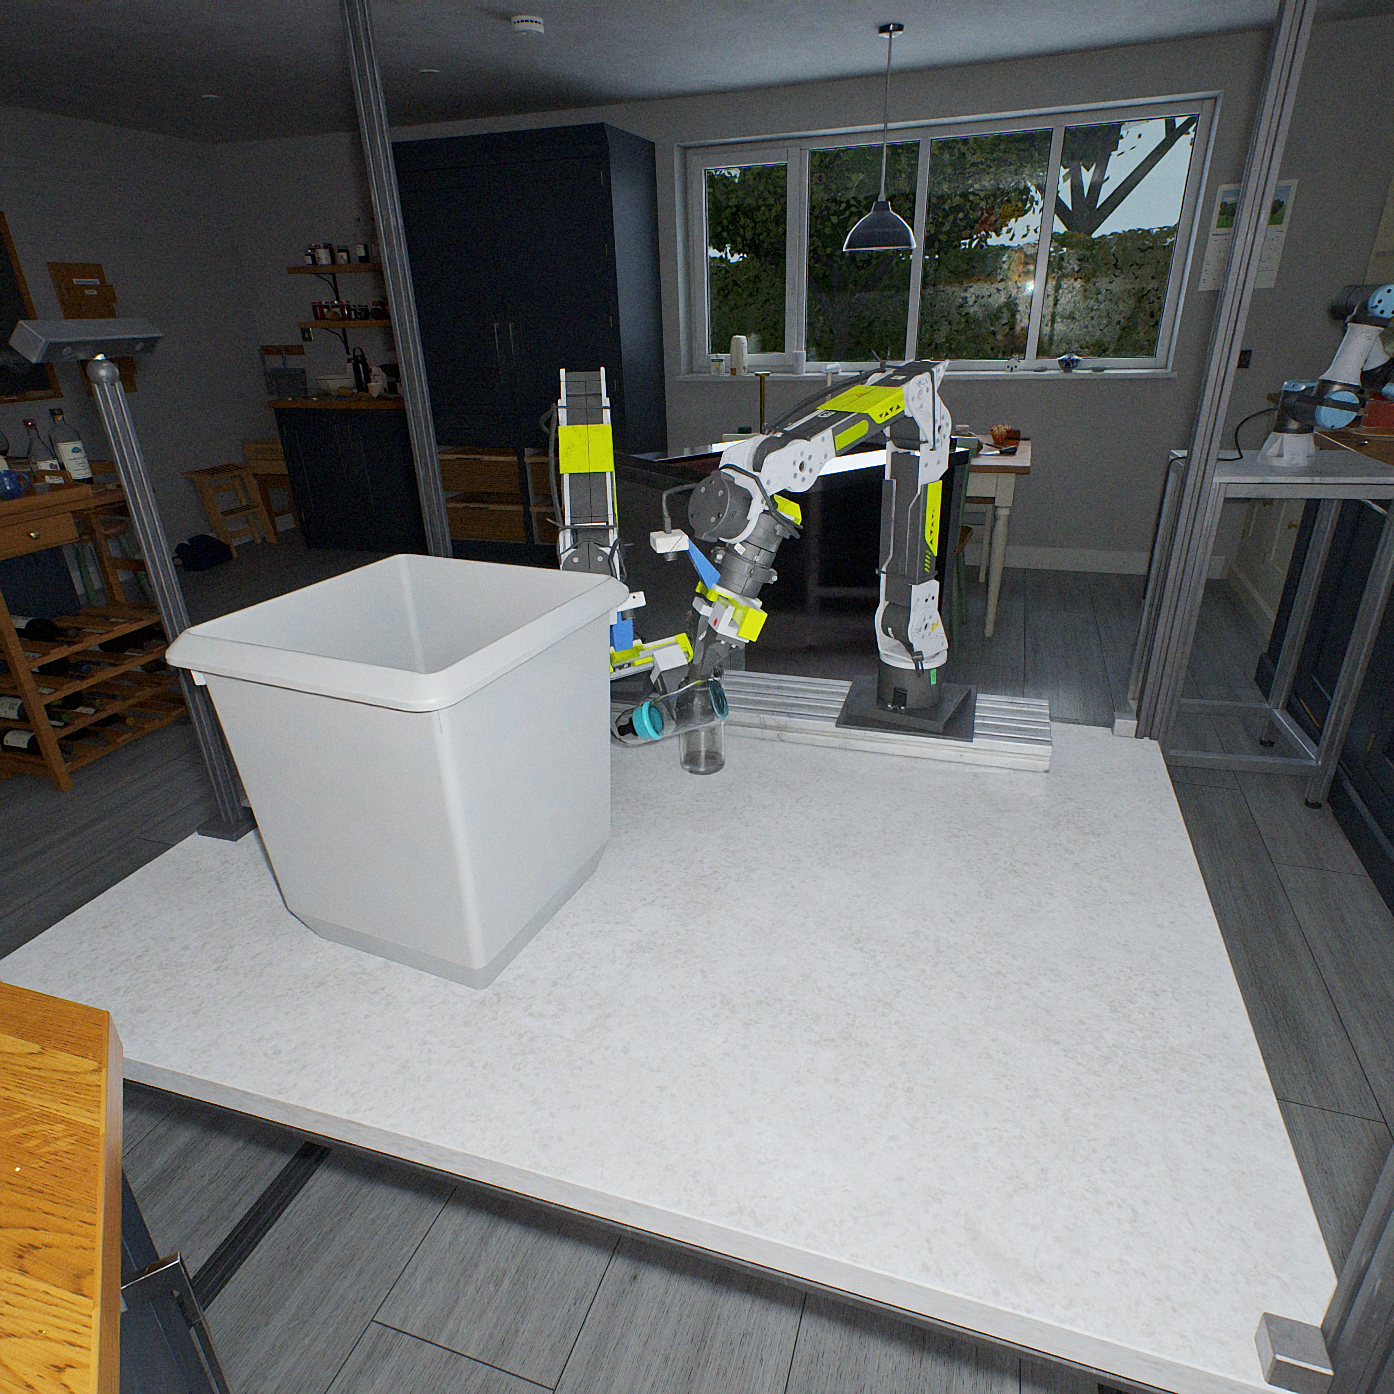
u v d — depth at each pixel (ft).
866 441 9.944
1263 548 13.222
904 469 3.708
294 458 17.756
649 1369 4.129
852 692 4.404
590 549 3.399
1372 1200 1.594
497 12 10.201
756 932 2.985
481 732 2.416
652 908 3.120
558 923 3.059
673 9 10.271
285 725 2.526
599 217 13.950
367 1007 2.720
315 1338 4.303
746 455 3.227
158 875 3.399
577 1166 2.198
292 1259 4.659
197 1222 4.867
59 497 8.974
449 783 2.347
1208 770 9.038
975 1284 1.914
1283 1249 1.971
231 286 18.367
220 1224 4.851
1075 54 12.840
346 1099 2.407
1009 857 3.341
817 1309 4.347
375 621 3.190
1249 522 14.129
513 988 2.775
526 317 15.006
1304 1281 1.908
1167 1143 2.215
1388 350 11.628
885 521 3.850
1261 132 3.194
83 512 9.265
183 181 17.128
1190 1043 2.502
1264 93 3.167
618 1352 4.198
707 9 10.309
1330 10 11.379
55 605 10.130
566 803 2.936
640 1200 2.112
